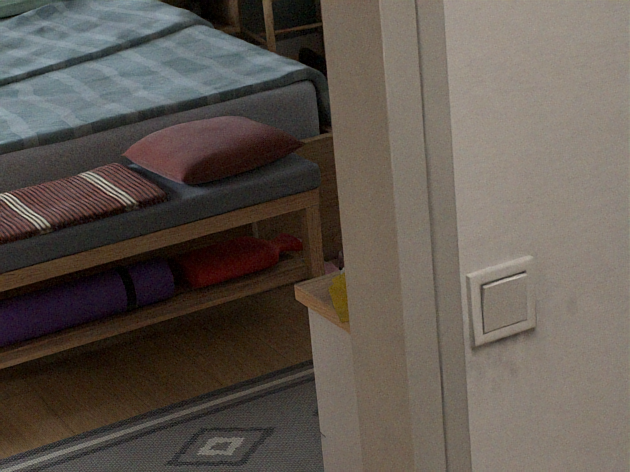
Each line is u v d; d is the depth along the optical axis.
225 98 4.280
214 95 4.260
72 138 4.088
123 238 3.752
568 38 1.601
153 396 3.831
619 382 1.776
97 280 3.895
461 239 1.608
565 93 1.620
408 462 1.665
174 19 5.012
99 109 4.217
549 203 1.651
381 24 1.480
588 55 1.620
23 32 5.041
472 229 1.612
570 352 1.726
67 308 3.841
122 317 3.932
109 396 3.852
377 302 1.633
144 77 4.479
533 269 1.655
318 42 6.749
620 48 1.638
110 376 3.955
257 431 3.608
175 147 3.900
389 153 1.529
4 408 3.842
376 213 1.584
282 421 3.642
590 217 1.684
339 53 1.566
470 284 1.621
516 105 1.594
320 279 2.206
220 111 4.264
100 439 3.639
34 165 4.044
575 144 1.646
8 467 3.554
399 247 1.563
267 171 3.941
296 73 4.373
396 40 1.492
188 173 3.811
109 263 4.189
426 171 1.552
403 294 1.582
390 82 1.502
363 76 1.535
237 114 4.288
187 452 3.545
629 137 1.679
